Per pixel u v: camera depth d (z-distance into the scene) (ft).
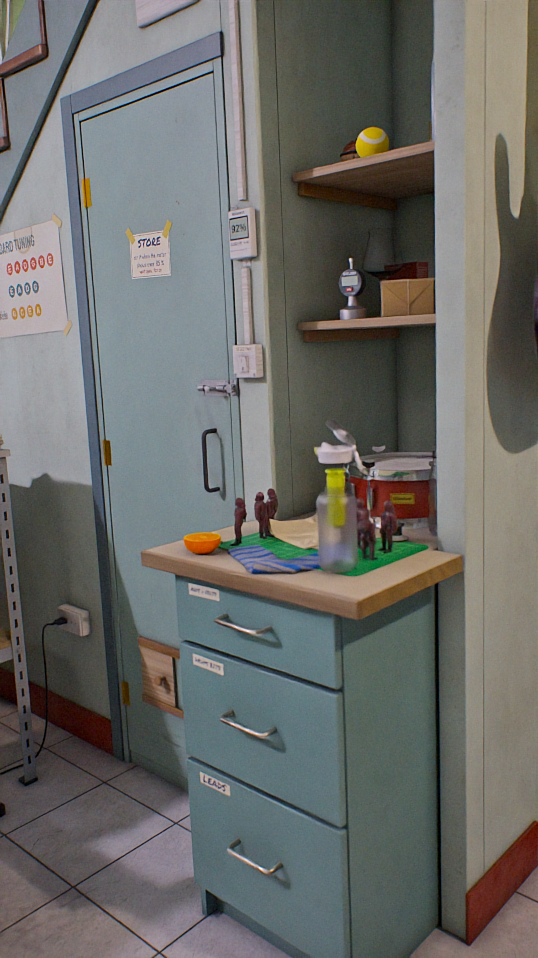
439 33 4.403
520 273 5.014
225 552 5.038
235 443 5.963
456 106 4.398
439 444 4.789
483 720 5.141
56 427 7.614
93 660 7.790
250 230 5.478
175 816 6.722
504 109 4.689
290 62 5.579
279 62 5.498
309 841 4.626
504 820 5.489
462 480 4.720
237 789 5.002
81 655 7.927
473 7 4.342
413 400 6.800
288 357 5.812
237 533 5.136
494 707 5.236
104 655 7.643
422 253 6.532
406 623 4.766
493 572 5.072
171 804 6.900
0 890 5.904
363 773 4.551
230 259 5.714
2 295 7.903
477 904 5.208
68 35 6.481
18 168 7.296
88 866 6.128
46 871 6.093
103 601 7.456
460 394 4.644
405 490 5.441
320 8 5.765
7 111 7.238
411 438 6.871
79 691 8.056
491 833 5.351
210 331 5.974
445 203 4.528
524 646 5.510
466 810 5.062
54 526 7.908
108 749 7.790
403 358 6.805
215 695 5.011
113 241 6.594
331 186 5.907
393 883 4.891
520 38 4.761
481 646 5.030
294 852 4.728
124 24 6.116
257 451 5.838
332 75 5.923
